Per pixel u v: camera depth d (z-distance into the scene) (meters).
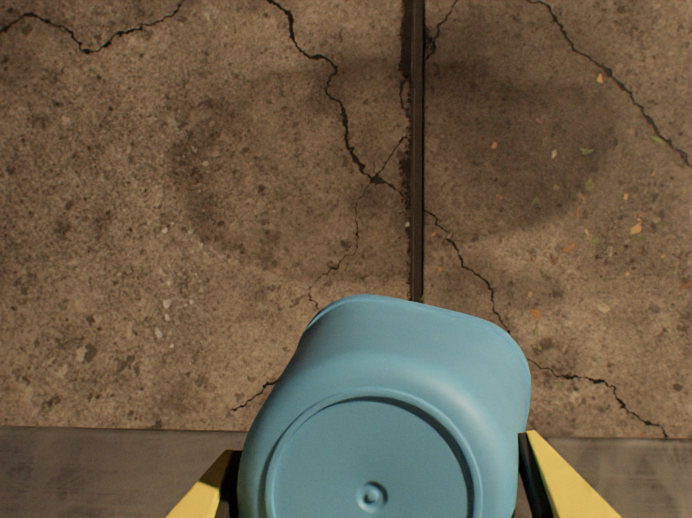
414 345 0.196
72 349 1.458
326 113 1.445
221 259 1.438
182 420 1.409
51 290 1.480
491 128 1.396
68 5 1.552
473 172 1.391
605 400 1.309
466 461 0.175
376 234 1.402
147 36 1.518
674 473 0.414
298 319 1.403
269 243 1.429
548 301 1.343
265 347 1.405
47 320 1.473
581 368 1.321
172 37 1.508
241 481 0.182
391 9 1.452
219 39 1.493
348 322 0.226
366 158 1.423
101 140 1.504
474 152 1.395
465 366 0.195
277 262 1.422
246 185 1.449
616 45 1.382
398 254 1.392
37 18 1.558
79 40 1.538
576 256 1.346
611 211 1.347
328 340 0.207
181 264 1.447
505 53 1.410
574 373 1.322
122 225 1.475
